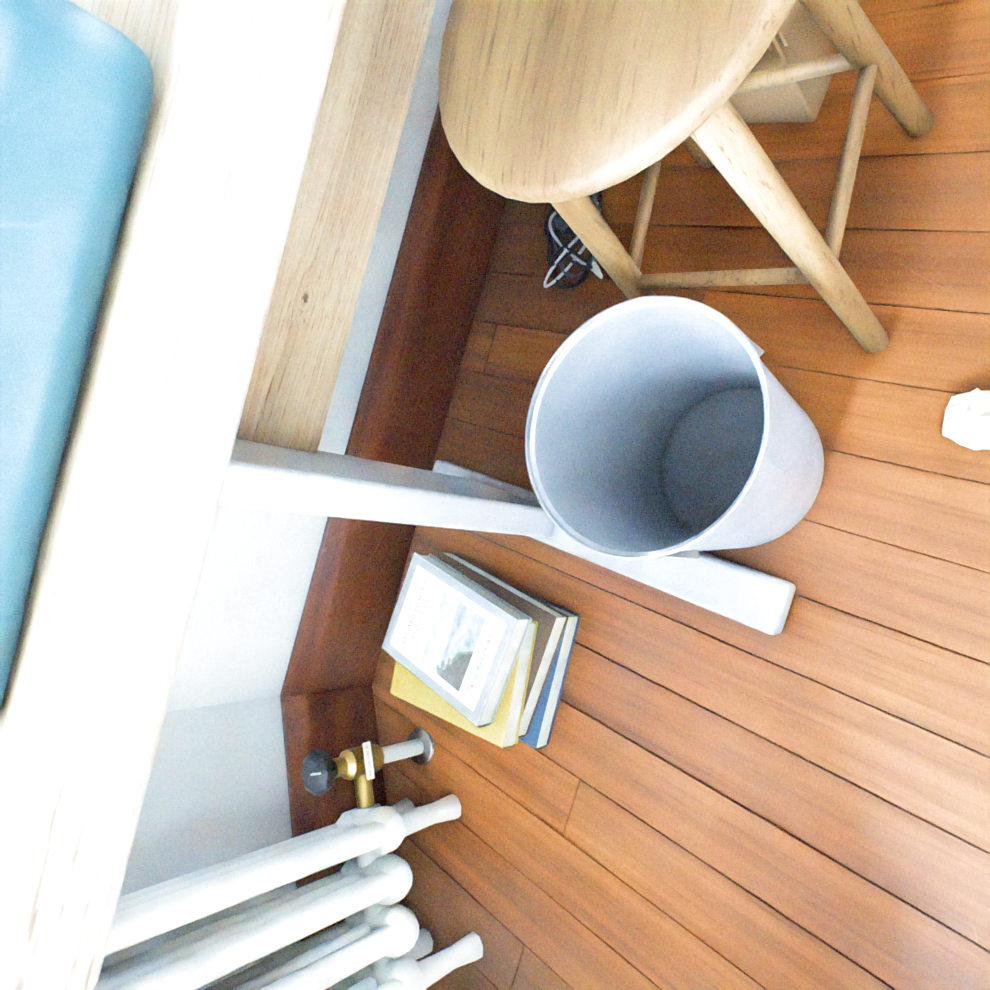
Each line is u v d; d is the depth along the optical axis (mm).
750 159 477
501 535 1028
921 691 669
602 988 842
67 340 146
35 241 135
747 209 842
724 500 813
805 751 729
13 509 148
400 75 723
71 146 135
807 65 644
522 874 935
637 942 821
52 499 160
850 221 763
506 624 844
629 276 717
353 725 1114
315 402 752
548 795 923
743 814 761
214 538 901
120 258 151
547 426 697
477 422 1087
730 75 387
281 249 153
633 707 860
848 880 690
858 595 714
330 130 681
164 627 156
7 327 137
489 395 1077
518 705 884
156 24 154
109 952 644
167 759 898
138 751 159
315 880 984
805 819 721
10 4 123
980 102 696
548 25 472
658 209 922
